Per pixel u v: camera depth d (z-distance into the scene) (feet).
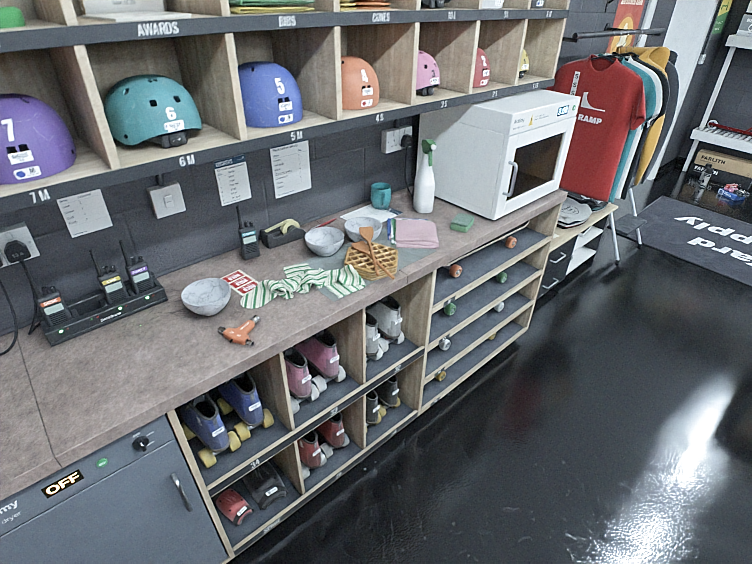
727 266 10.461
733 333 8.417
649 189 14.480
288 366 4.503
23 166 2.579
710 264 10.519
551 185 6.265
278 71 3.580
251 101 3.515
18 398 3.125
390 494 5.660
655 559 4.995
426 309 5.315
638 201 13.621
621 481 5.833
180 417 4.730
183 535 4.035
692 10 12.460
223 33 2.926
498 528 5.311
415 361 5.927
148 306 4.025
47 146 2.647
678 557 5.008
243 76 3.510
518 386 7.231
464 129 5.365
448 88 5.087
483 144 5.245
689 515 5.430
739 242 11.506
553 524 5.353
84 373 3.351
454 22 4.691
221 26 2.861
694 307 9.101
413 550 5.087
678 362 7.736
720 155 15.136
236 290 4.290
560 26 5.613
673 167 16.412
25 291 3.677
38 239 3.579
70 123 3.349
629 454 6.180
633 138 7.100
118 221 3.967
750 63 13.922
